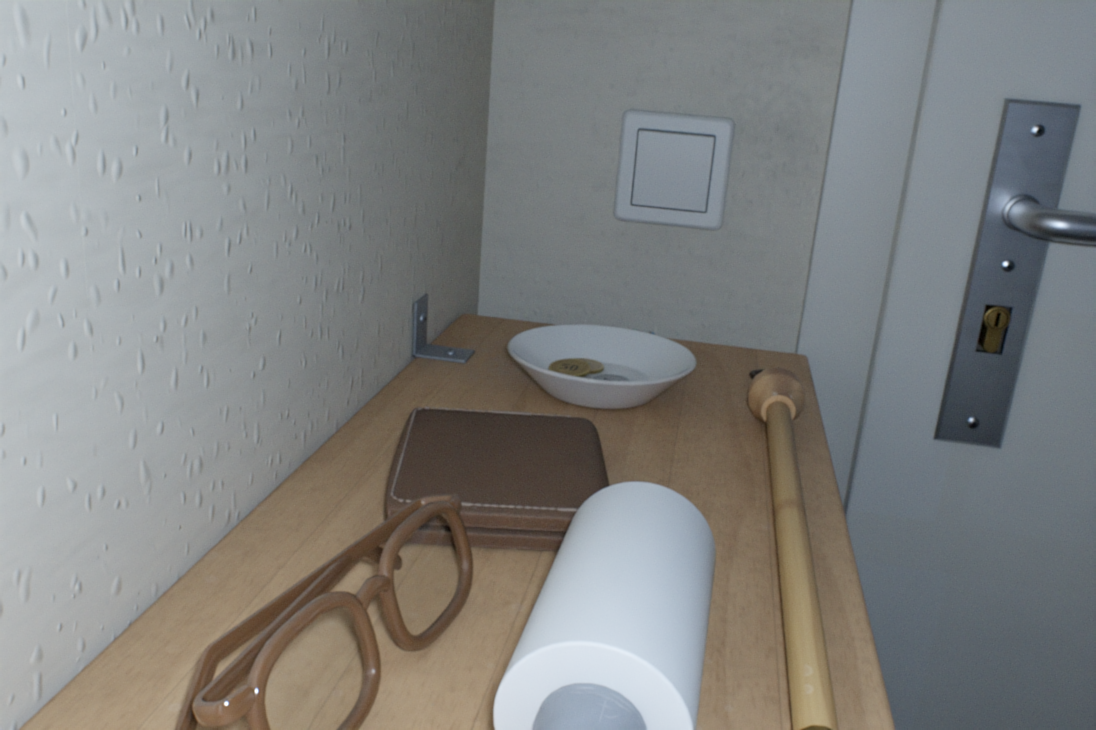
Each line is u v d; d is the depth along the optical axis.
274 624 0.278
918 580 0.734
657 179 0.710
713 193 0.707
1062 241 0.645
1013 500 0.703
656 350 0.596
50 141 0.258
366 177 0.493
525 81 0.715
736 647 0.335
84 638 0.302
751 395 0.535
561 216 0.740
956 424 0.687
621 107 0.709
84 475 0.292
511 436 0.452
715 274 0.733
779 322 0.735
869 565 0.737
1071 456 0.686
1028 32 0.612
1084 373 0.668
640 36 0.692
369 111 0.486
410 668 0.310
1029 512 0.703
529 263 0.756
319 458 0.456
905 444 0.705
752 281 0.729
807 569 0.356
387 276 0.545
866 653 0.337
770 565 0.391
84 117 0.271
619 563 0.280
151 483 0.329
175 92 0.314
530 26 0.703
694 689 0.254
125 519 0.317
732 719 0.298
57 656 0.289
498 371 0.595
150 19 0.295
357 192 0.484
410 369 0.586
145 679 0.295
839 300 0.706
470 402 0.541
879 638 0.753
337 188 0.458
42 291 0.263
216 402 0.368
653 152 0.703
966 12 0.615
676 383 0.598
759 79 0.686
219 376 0.367
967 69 0.625
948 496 0.710
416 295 0.605
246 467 0.400
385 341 0.556
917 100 0.658
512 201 0.744
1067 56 0.612
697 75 0.693
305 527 0.392
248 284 0.381
